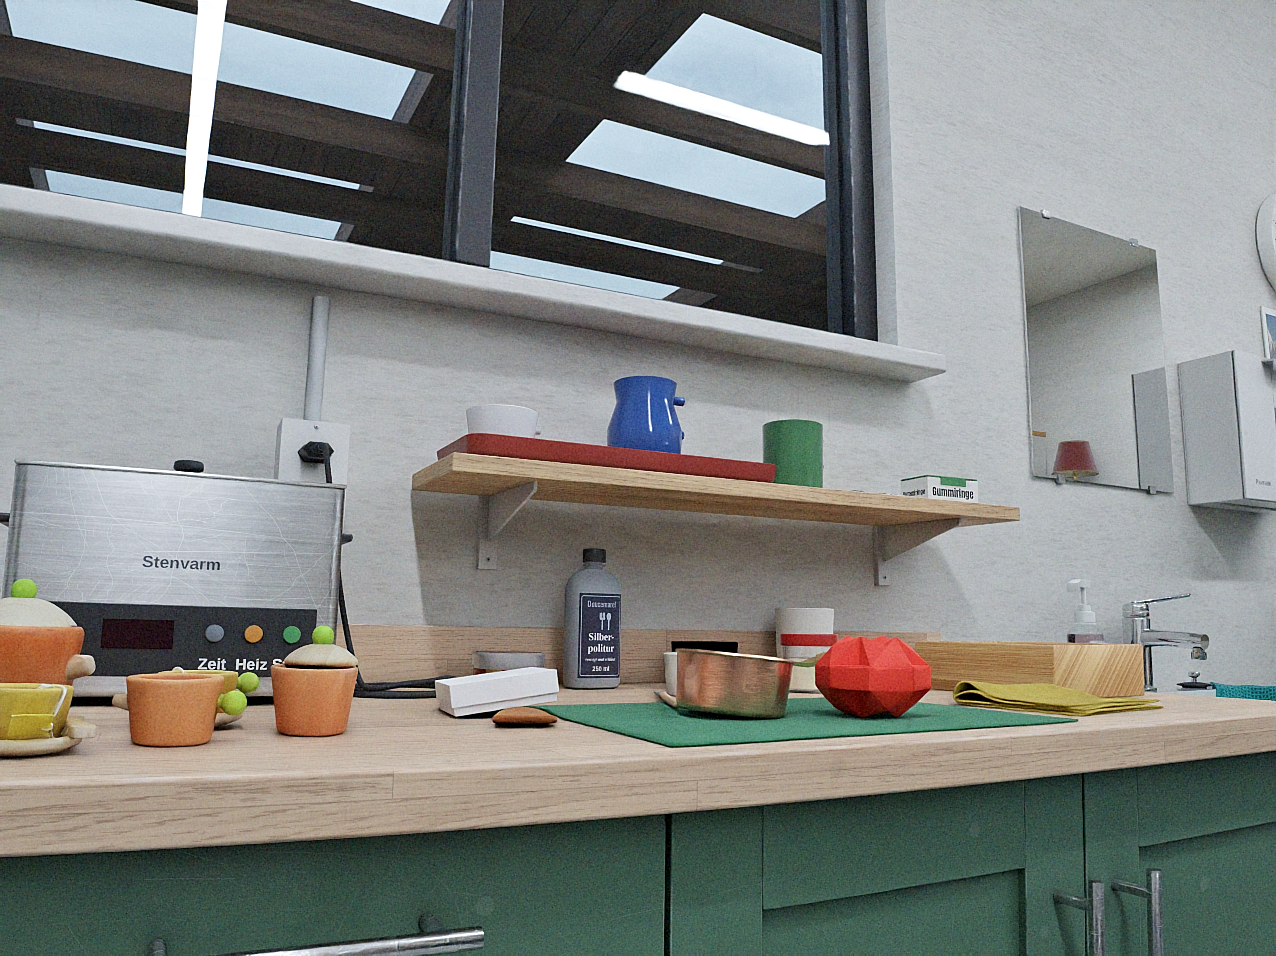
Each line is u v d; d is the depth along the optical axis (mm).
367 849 517
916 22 1662
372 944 472
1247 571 1907
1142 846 801
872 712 786
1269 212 2068
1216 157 2055
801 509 1255
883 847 674
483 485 1082
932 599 1503
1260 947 873
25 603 566
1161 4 2040
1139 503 1770
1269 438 1790
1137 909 788
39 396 980
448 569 1158
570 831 571
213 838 456
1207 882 847
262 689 812
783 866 635
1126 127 1910
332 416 1118
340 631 1074
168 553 792
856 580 1439
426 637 1118
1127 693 1080
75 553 760
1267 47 2238
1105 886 773
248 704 823
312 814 479
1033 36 1810
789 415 1420
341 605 951
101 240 992
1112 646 1078
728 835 619
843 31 1651
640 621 1266
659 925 589
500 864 549
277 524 835
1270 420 1799
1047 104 1800
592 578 1125
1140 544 1757
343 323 1138
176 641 785
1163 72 2004
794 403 1428
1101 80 1893
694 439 1340
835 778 626
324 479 1052
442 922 529
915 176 1607
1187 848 839
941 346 1582
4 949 434
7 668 544
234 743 576
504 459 1007
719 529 1340
